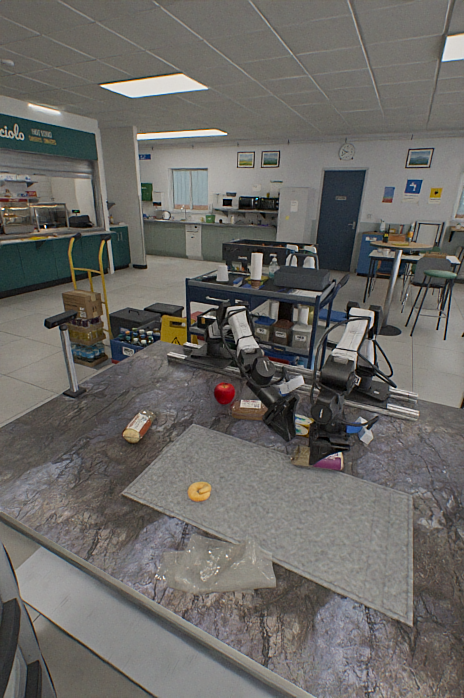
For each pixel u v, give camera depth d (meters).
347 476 0.943
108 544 0.749
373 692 0.533
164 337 2.837
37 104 5.116
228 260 5.310
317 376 1.438
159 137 7.642
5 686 0.502
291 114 5.349
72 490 0.883
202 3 2.336
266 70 3.534
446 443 1.088
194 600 0.649
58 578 1.237
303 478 0.933
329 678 0.548
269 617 0.625
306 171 7.496
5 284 5.249
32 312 4.711
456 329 4.462
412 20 2.489
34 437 1.070
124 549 0.739
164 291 5.902
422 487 0.918
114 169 7.047
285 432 0.981
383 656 0.576
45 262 5.774
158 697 0.950
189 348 1.692
